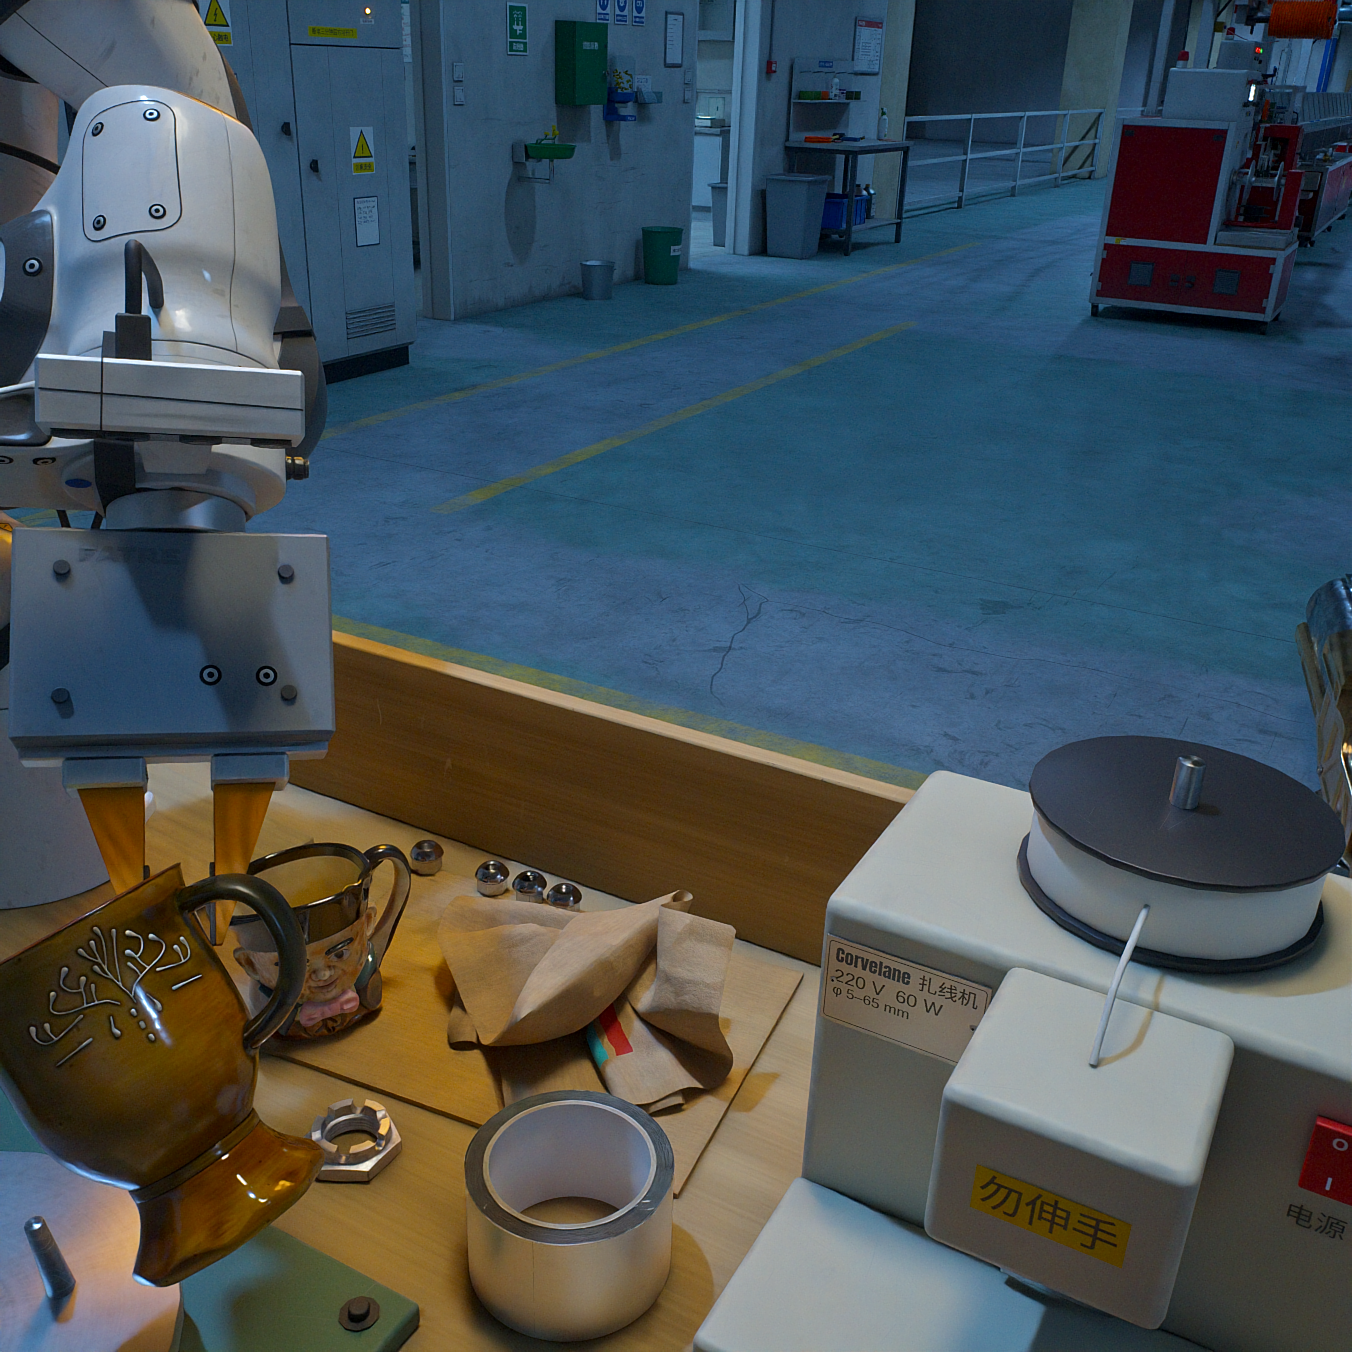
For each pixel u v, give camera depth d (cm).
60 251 56.1
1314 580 417.6
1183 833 56.7
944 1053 58.9
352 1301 61.8
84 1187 62.1
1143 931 55.4
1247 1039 51.9
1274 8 928.7
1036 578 411.1
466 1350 62.0
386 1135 71.9
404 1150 73.2
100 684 51.2
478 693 95.6
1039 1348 57.2
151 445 50.4
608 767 92.1
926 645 360.1
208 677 52.5
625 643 354.8
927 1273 60.6
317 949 77.5
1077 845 56.0
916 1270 60.8
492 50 757.5
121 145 54.8
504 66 769.8
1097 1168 46.4
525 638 355.7
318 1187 70.6
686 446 540.1
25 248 56.4
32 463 52.4
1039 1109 47.6
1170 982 54.5
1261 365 735.5
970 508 475.3
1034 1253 49.0
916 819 65.8
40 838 90.3
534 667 338.9
